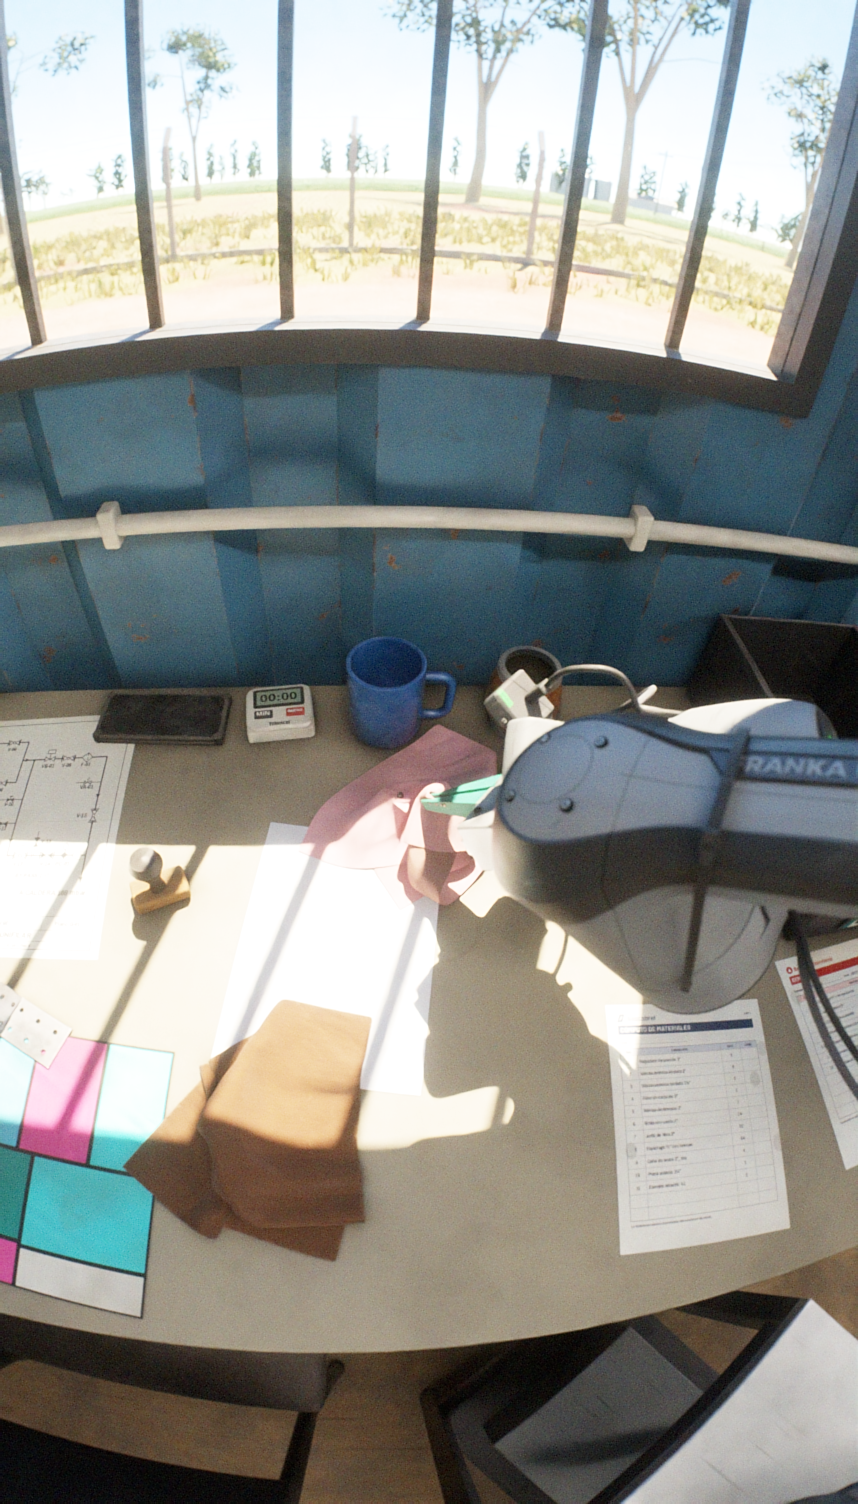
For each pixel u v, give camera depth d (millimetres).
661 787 225
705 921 252
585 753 251
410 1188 399
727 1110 437
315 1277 350
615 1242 371
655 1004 309
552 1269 359
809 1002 274
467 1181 404
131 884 531
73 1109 410
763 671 733
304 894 558
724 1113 436
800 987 510
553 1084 456
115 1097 422
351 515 544
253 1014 481
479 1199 395
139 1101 423
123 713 671
